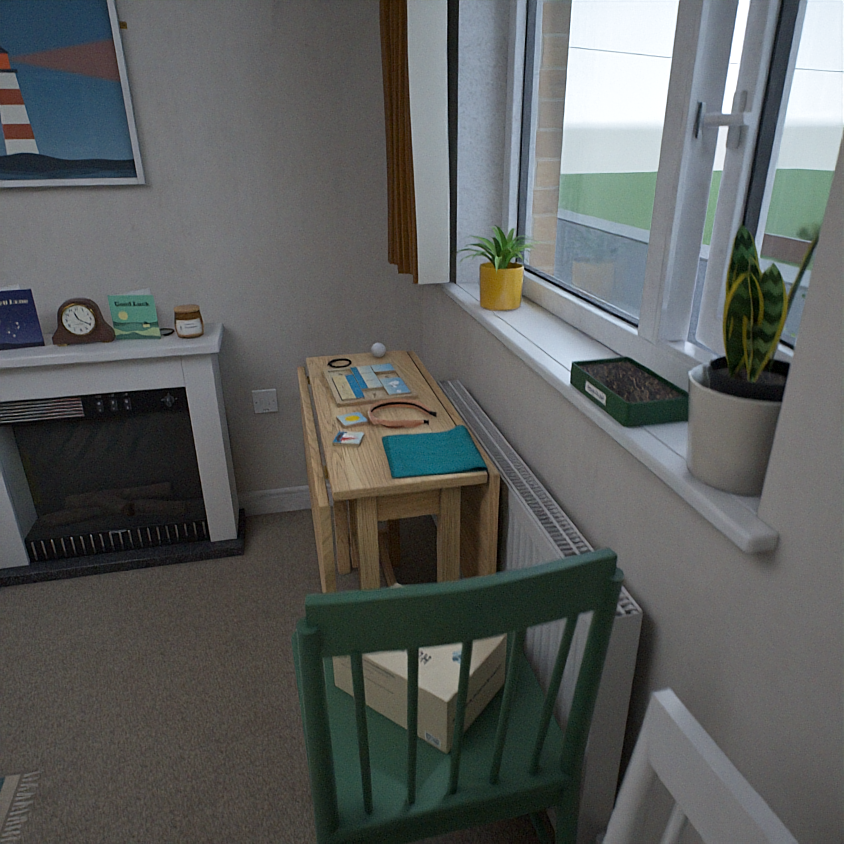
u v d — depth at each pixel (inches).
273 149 81.82
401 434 56.41
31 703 67.30
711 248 43.49
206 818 55.81
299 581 85.26
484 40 66.19
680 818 23.19
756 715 31.00
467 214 72.58
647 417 38.18
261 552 91.24
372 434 56.98
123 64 73.99
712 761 20.98
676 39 40.11
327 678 46.34
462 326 74.58
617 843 26.11
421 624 29.32
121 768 60.29
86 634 76.54
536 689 45.26
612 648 38.66
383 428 58.12
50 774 59.79
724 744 33.69
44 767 60.46
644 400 38.70
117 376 79.46
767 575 29.33
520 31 64.59
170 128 78.48
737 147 39.92
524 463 55.15
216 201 82.67
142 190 80.37
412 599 28.71
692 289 45.06
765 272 28.77
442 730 40.05
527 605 30.43
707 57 39.21
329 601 28.32
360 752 33.76
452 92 69.53
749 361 29.78
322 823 35.54
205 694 68.18
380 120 83.24
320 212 85.93
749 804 19.63
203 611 80.06
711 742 21.63
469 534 58.27
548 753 40.60
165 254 83.75
